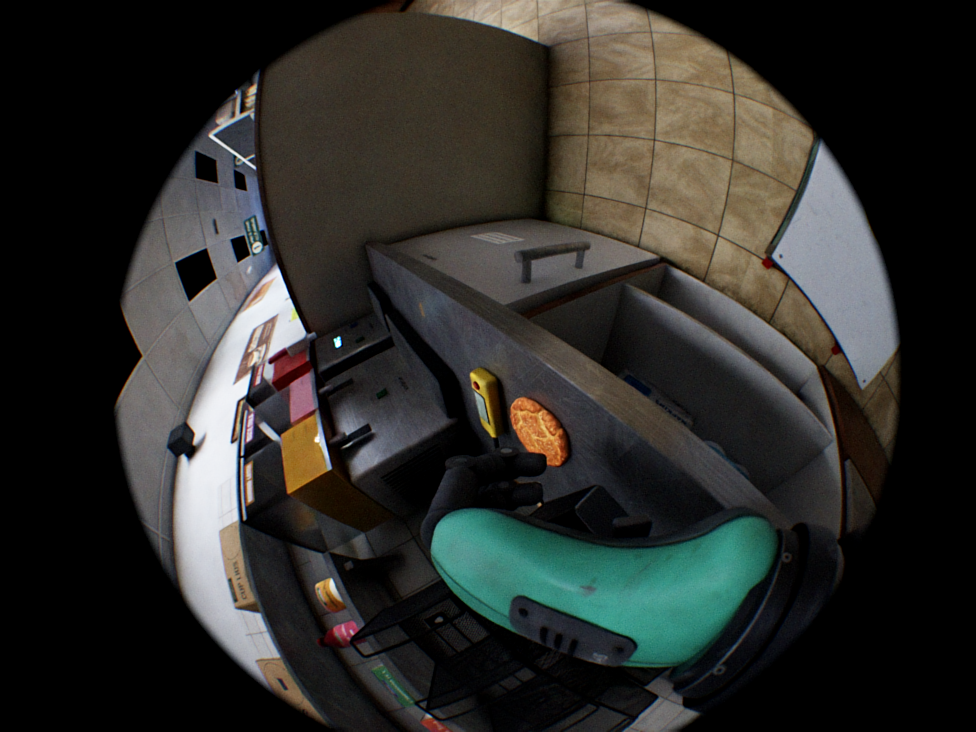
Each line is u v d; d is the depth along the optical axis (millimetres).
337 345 666
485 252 549
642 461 164
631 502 194
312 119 248
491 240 645
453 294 310
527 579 53
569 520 333
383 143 467
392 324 565
